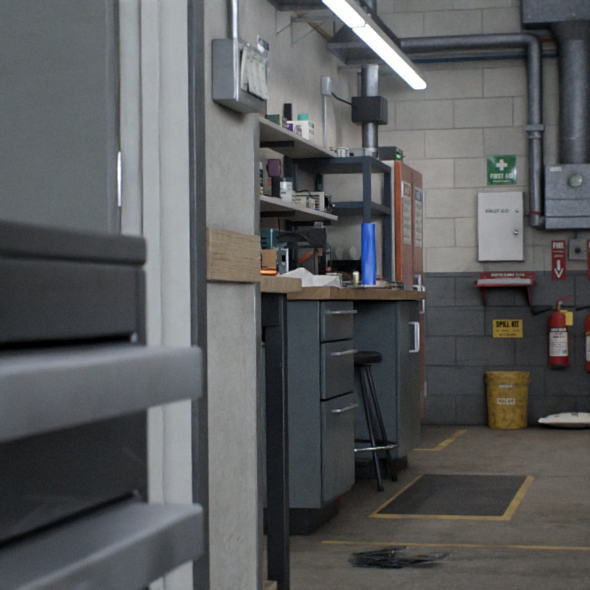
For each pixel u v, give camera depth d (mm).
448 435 9825
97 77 2565
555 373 10518
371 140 9643
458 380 10660
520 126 10564
